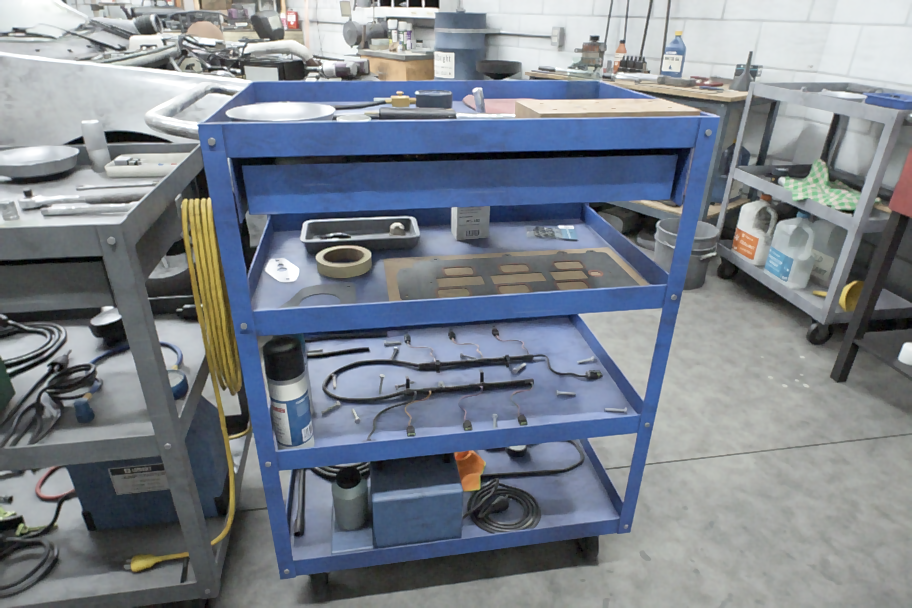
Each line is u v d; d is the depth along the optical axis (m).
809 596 1.233
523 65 3.938
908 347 1.732
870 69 2.340
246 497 1.454
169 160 1.168
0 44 2.147
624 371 1.988
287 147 0.755
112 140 2.055
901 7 2.192
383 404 1.158
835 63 2.507
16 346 1.189
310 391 1.106
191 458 1.154
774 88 2.219
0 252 0.734
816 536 1.374
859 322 1.842
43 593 1.070
